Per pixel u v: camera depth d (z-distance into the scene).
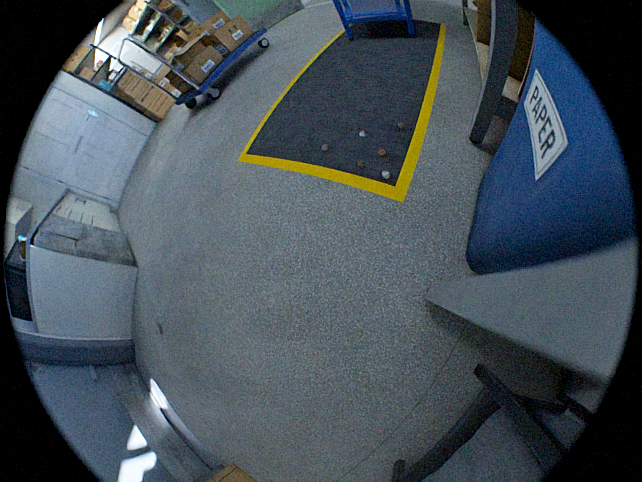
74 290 0.456
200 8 0.531
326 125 0.526
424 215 0.397
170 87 1.275
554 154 0.065
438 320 0.352
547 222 0.090
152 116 1.392
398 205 0.422
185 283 0.653
